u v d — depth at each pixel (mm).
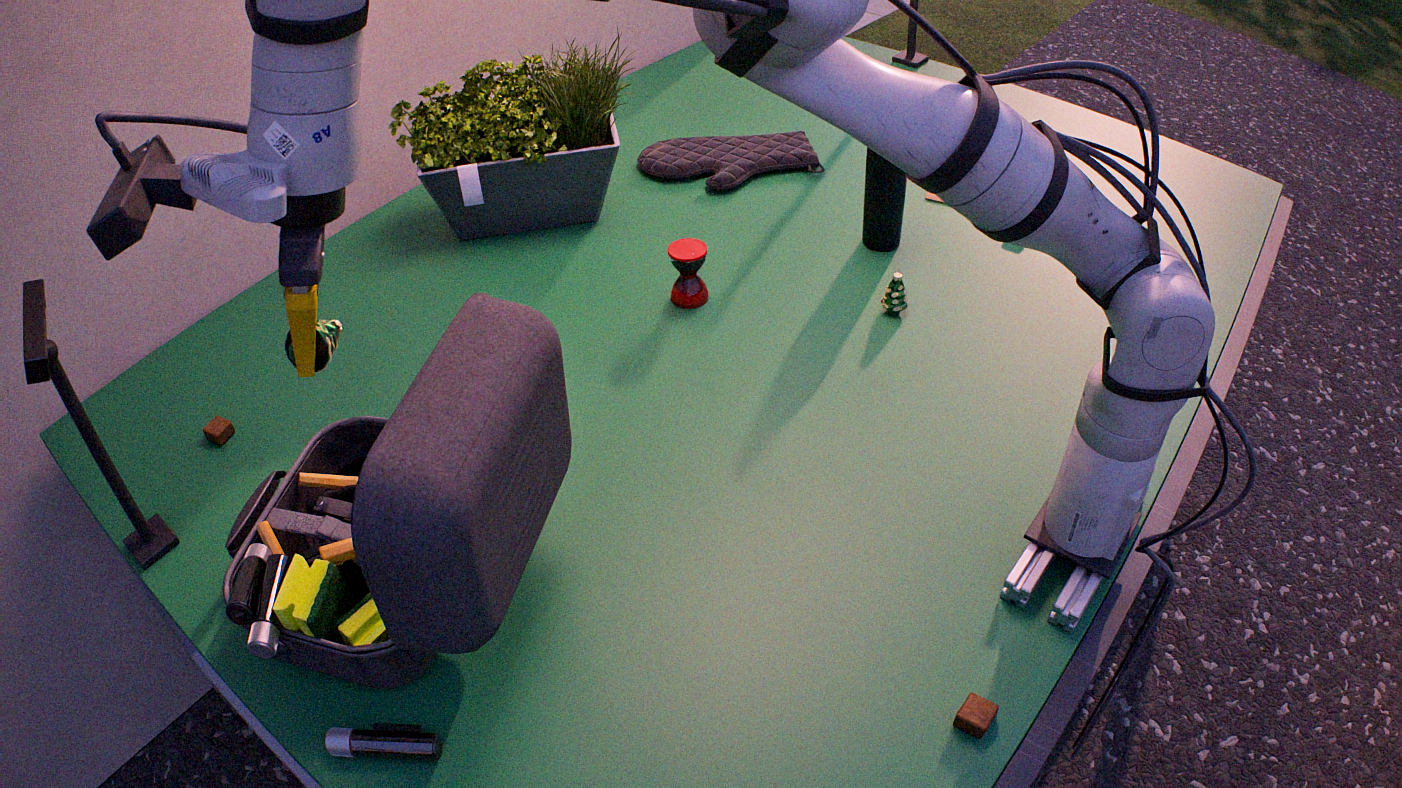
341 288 1398
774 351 1251
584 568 999
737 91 1857
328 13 479
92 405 1219
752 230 1467
